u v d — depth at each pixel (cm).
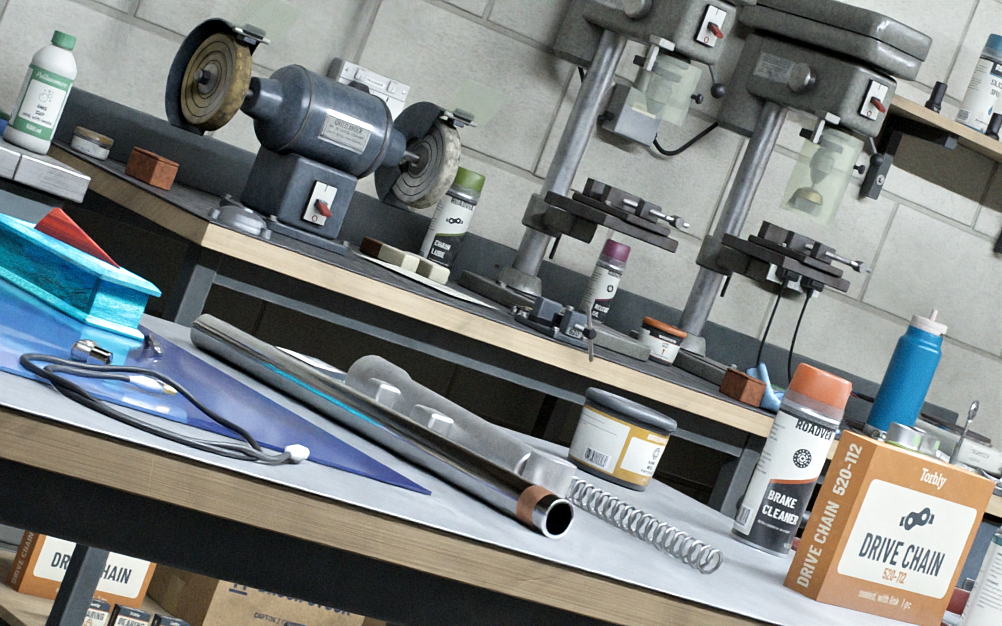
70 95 482.7
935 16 590.3
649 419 317.5
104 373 233.0
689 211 567.2
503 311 497.0
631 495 313.6
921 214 602.8
